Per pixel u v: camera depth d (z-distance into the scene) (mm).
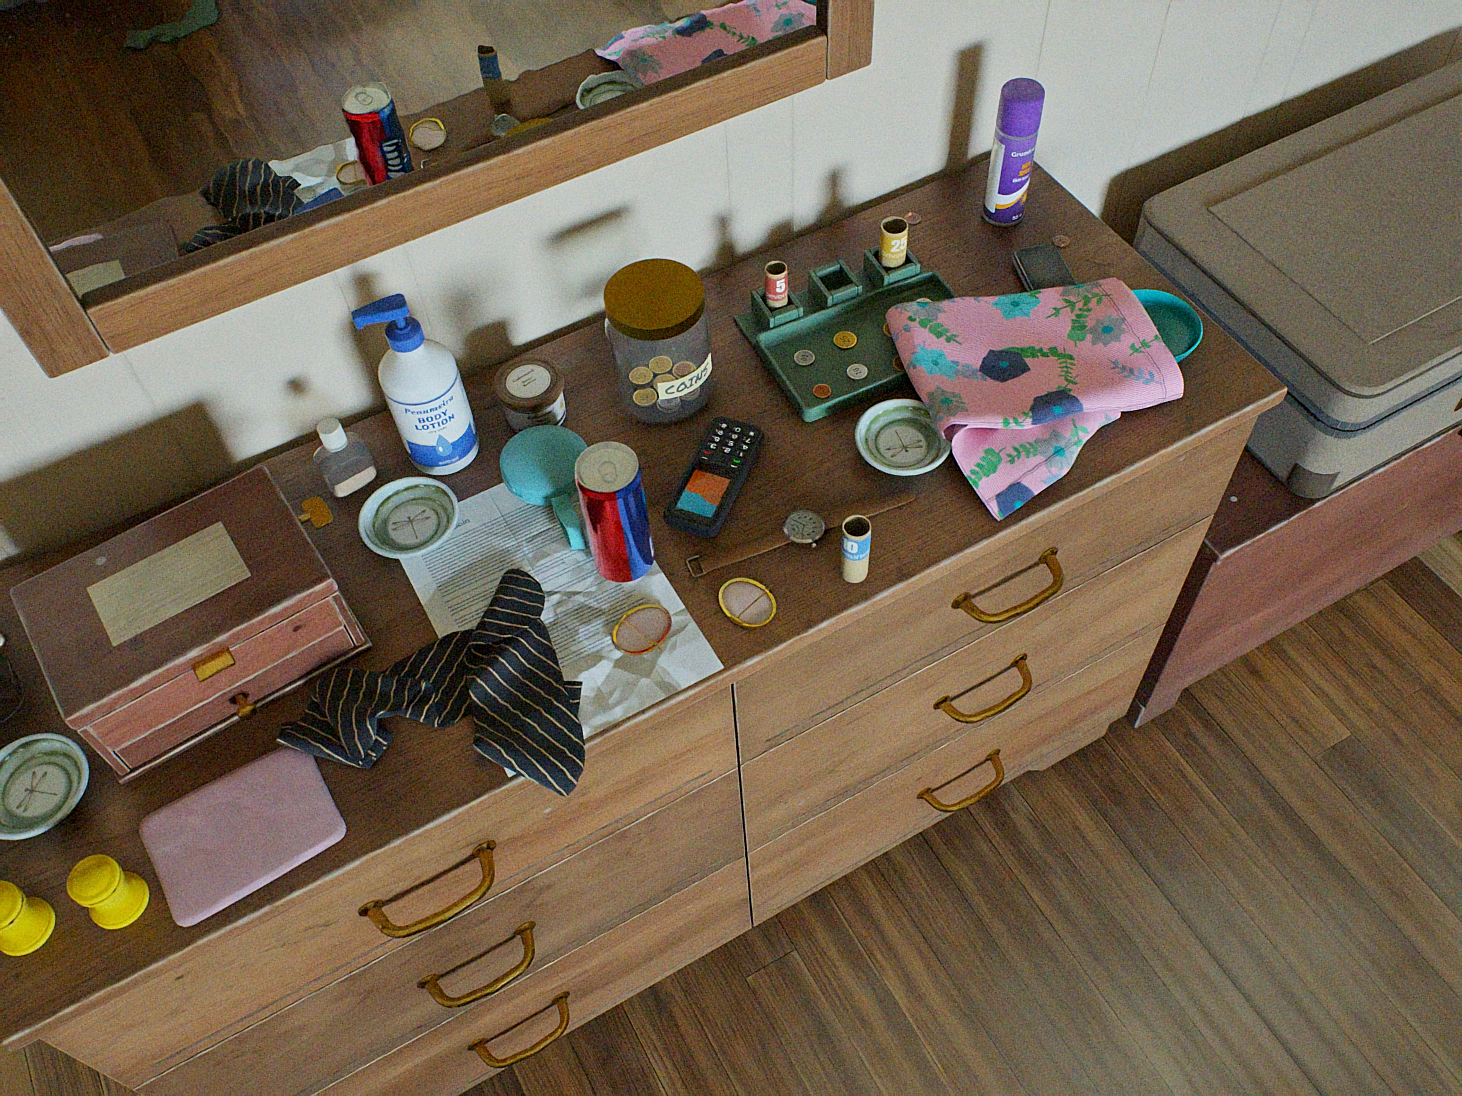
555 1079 1740
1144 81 1612
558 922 1394
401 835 1073
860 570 1186
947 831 1922
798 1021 1772
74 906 1048
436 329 1324
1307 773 1954
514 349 1399
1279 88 1771
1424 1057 1716
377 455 1311
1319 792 1936
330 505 1276
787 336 1377
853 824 1649
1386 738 1983
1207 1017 1755
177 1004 1104
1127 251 1442
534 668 1156
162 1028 1121
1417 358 1495
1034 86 1353
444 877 1184
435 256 1256
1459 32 1899
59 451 1200
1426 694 2023
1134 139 1689
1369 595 2131
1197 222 1641
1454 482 1899
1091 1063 1727
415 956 1274
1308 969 1787
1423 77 1793
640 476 1110
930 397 1266
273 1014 1212
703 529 1222
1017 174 1413
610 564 1178
